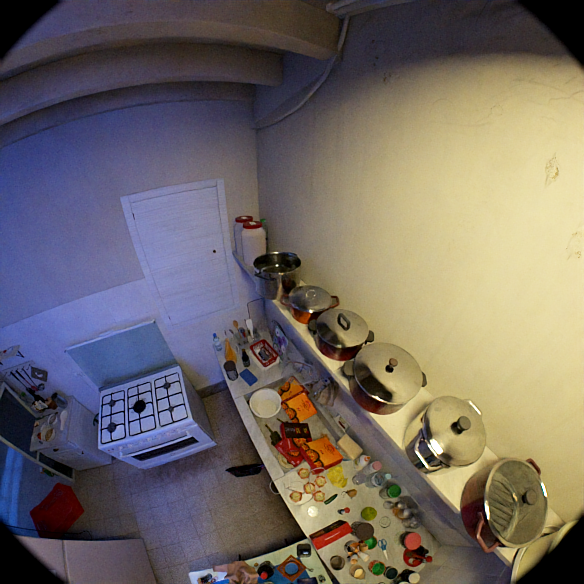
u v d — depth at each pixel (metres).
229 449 1.869
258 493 1.498
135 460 1.282
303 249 1.165
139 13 0.182
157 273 1.378
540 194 0.230
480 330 0.438
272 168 1.192
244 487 1.539
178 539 0.999
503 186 0.298
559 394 0.234
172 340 1.738
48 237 0.819
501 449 0.369
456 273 0.474
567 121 0.120
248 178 1.394
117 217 1.052
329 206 0.866
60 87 0.321
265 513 1.333
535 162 0.215
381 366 0.597
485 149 0.299
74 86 0.356
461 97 0.283
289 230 1.241
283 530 1.199
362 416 1.067
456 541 0.460
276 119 0.917
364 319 0.879
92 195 0.894
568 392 0.213
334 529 0.661
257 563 0.645
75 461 1.115
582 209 0.159
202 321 1.817
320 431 1.434
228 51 0.582
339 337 0.731
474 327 0.454
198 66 0.573
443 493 0.340
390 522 0.748
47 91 0.295
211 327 1.905
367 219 0.707
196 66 0.570
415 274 0.599
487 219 0.358
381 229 0.667
